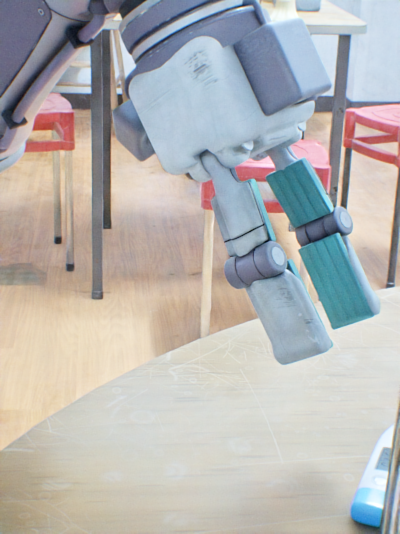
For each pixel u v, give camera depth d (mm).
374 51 5054
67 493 448
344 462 480
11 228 3275
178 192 3740
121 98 5161
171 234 3263
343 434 505
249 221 442
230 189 443
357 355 594
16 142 611
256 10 444
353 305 483
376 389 553
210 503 444
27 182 3810
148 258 3037
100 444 489
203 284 2352
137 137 511
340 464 478
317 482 462
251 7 451
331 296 489
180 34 438
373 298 482
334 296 488
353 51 5102
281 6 2493
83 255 3046
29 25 513
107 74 3126
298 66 434
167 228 3322
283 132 458
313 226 491
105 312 2629
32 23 511
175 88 439
